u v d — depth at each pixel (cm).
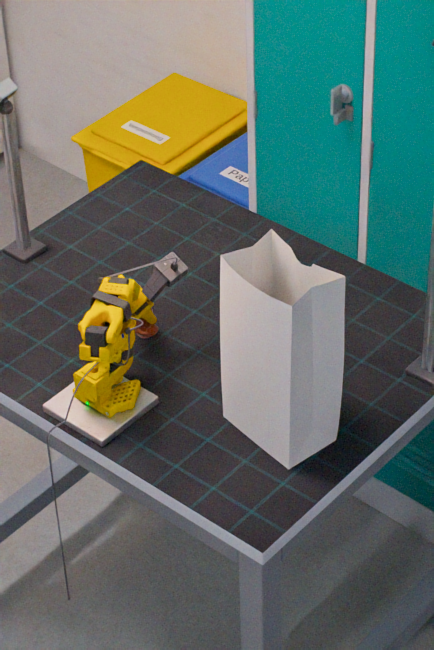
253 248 237.6
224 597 333.7
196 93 388.6
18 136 470.4
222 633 326.2
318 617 328.6
